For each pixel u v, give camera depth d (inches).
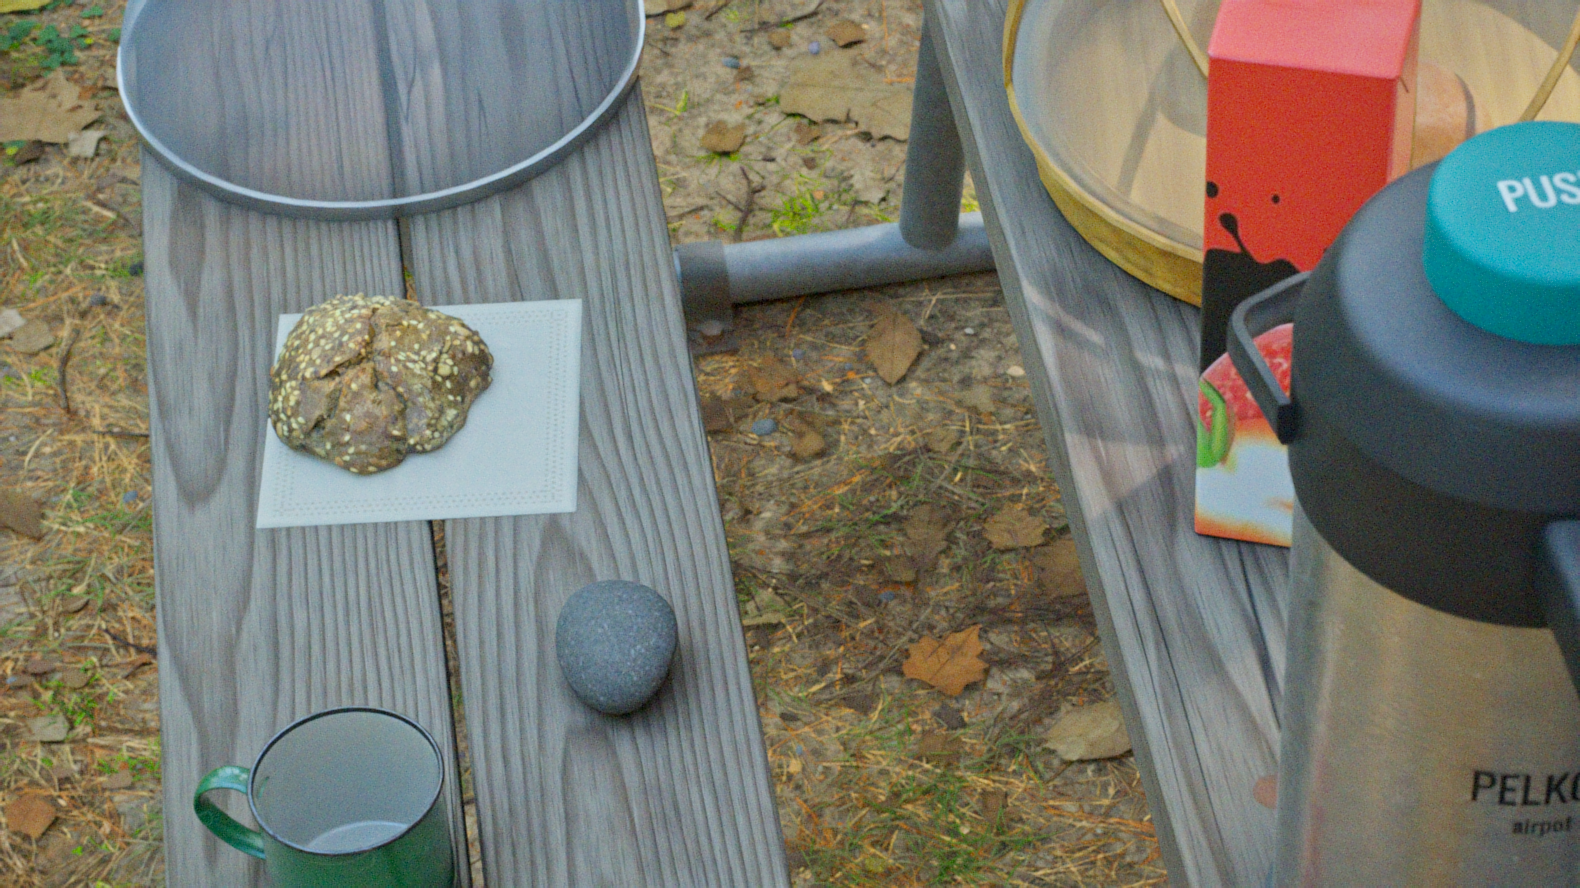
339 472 78.13
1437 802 46.56
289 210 83.90
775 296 106.84
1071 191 62.15
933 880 91.94
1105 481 59.42
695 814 71.09
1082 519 59.09
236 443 78.92
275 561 76.40
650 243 82.80
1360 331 43.51
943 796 93.84
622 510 76.95
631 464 77.89
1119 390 60.88
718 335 105.81
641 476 77.62
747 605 98.88
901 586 99.04
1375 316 43.52
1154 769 55.35
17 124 114.56
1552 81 59.57
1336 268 44.33
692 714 72.89
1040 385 61.71
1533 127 44.04
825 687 96.70
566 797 71.55
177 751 72.86
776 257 106.32
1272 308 47.67
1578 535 42.58
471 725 72.99
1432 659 44.97
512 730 72.82
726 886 69.82
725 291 106.11
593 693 72.25
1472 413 42.57
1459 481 42.86
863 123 112.57
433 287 82.12
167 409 79.77
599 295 81.66
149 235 83.83
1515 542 43.08
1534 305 42.53
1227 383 56.13
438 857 68.44
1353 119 52.25
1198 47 59.44
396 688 73.76
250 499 77.71
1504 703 45.05
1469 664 44.77
